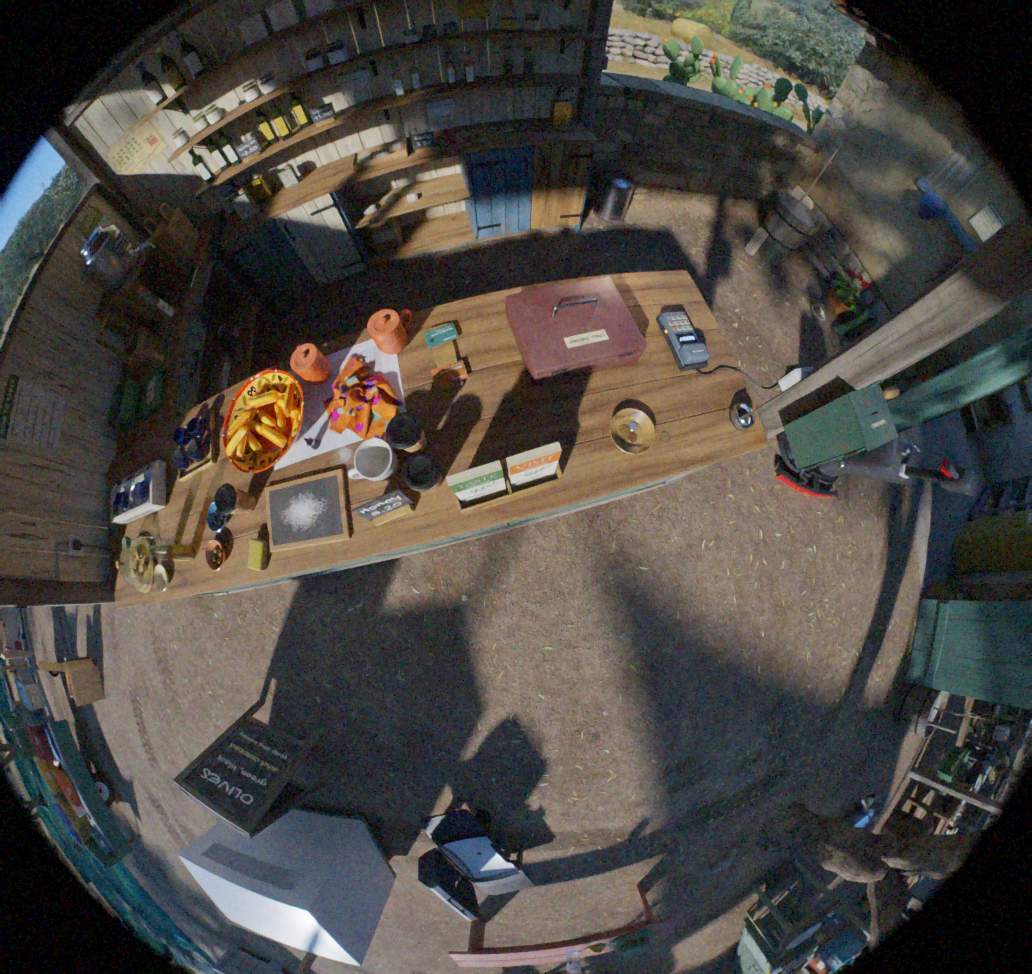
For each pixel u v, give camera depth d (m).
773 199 1.814
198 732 1.471
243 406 0.835
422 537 0.821
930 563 1.646
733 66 1.313
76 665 1.216
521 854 1.356
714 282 2.019
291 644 1.628
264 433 0.819
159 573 0.782
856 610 1.623
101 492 0.836
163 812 1.209
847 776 1.350
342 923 0.612
